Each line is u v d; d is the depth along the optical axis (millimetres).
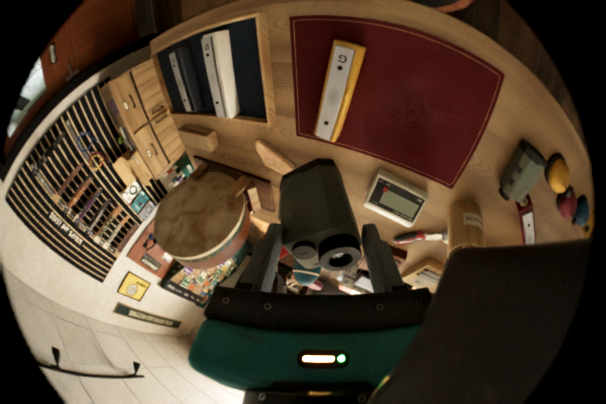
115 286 1608
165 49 330
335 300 80
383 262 114
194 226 562
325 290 3677
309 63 280
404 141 313
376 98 279
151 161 1427
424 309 67
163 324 2652
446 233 382
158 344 2177
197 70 374
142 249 1999
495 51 81
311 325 70
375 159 384
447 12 188
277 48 278
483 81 136
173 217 583
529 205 169
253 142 524
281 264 4205
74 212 950
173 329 2984
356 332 66
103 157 1150
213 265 587
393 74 228
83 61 432
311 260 172
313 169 214
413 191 361
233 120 449
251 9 212
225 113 405
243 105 421
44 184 508
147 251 2093
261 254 129
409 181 376
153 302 2368
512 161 175
